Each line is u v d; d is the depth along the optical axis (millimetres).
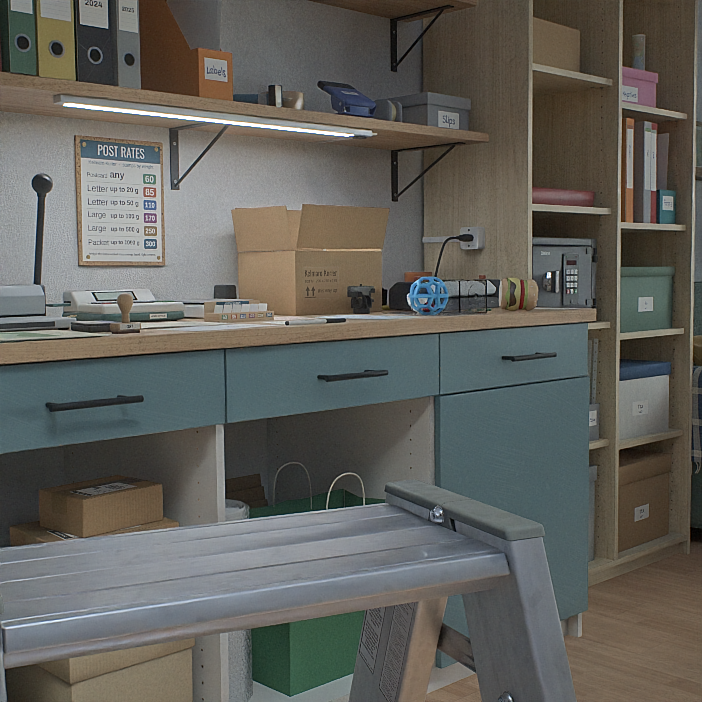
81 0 2029
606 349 3220
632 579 3278
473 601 836
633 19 3576
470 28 2966
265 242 2494
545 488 2604
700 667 2554
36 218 2305
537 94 3295
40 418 1665
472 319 2357
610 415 3224
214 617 687
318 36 2838
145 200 2483
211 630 708
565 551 2676
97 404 1680
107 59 2074
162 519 1986
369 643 1010
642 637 2765
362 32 2949
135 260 2472
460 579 766
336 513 921
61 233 2348
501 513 834
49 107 2190
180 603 682
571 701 765
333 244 2510
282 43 2754
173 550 805
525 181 2861
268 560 774
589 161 3223
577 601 2724
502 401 2470
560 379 2647
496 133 2922
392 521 889
